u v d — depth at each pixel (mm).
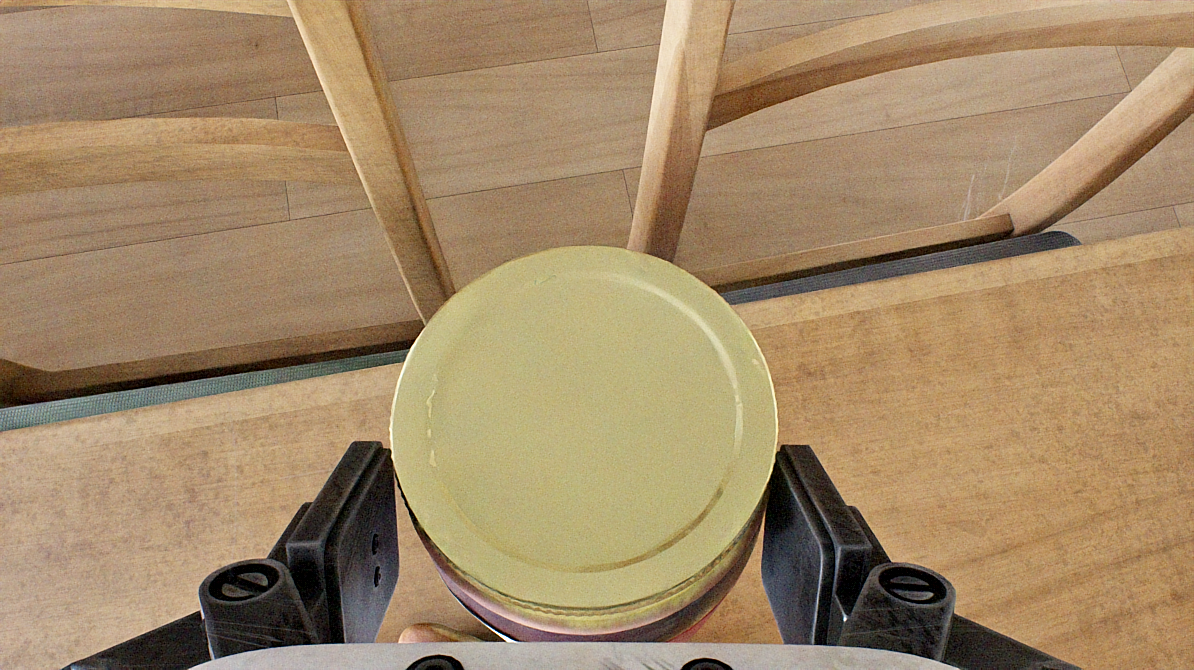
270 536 342
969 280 387
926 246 742
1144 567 362
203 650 111
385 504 155
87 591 333
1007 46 504
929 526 360
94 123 416
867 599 115
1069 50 1290
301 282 1131
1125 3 473
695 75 416
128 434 347
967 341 380
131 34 1197
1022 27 484
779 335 375
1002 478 367
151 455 346
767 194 1204
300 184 1162
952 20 461
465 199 1173
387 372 360
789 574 146
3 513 337
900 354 377
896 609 113
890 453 366
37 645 327
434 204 1168
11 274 1109
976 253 710
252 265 1132
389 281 1139
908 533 359
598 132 1209
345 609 129
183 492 344
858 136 1234
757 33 1262
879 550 138
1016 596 356
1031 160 1243
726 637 344
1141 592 359
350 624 132
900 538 358
